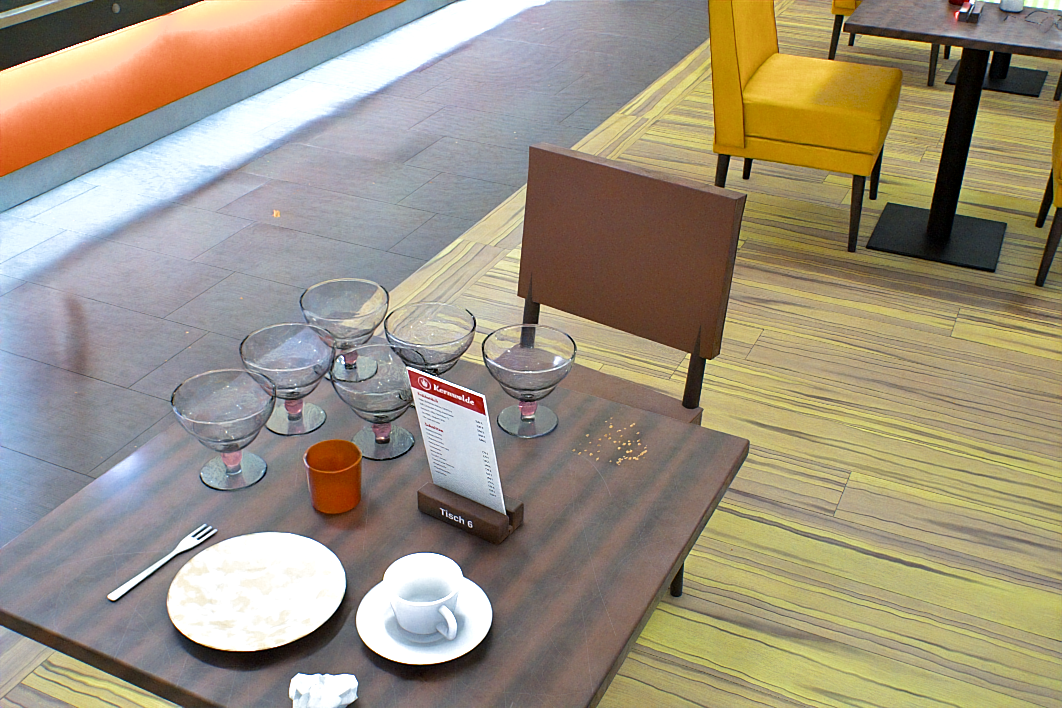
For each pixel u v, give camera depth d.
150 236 3.863
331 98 5.073
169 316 3.407
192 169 4.360
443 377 1.725
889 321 3.460
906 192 4.297
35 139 4.037
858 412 3.040
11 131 3.937
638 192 2.115
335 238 3.875
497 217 4.042
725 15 3.621
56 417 2.954
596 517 1.452
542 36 5.945
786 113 3.707
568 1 6.548
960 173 3.819
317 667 1.231
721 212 2.038
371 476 1.516
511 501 1.428
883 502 2.718
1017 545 2.595
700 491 1.501
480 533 1.410
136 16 4.164
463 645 1.240
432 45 5.776
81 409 2.987
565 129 4.798
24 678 2.211
